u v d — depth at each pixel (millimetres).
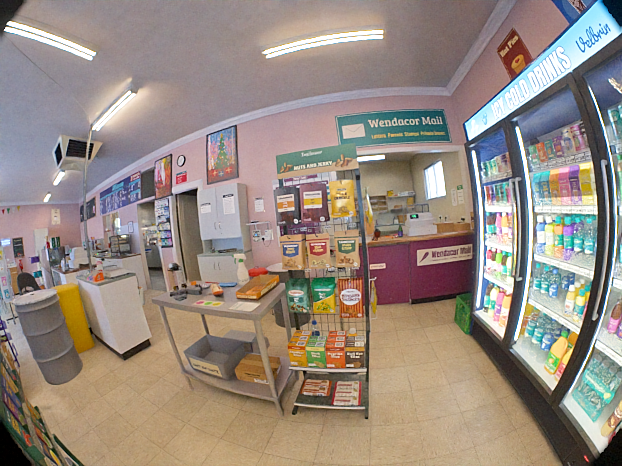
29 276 1385
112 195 4138
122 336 1427
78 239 4916
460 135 2427
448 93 2371
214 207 3019
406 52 1703
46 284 2197
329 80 2360
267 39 1492
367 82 2414
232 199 2940
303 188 1088
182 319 2568
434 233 2540
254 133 3087
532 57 648
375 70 2123
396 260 2512
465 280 2314
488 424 556
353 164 1203
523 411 477
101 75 1050
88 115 1498
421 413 875
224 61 1688
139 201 3793
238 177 3183
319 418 1006
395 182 5766
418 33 1356
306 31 1441
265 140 3055
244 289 1256
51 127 1135
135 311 1691
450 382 1057
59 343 750
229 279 2878
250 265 3116
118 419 622
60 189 3190
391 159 5458
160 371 1357
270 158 3057
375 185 5898
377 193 5903
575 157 394
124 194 3965
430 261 2414
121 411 711
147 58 1208
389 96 2611
